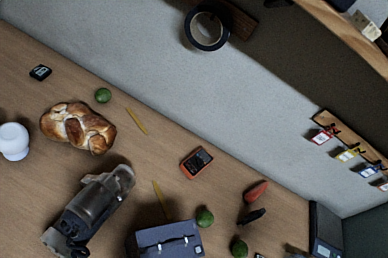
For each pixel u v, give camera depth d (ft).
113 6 1.986
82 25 2.210
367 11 1.465
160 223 2.031
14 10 2.267
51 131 1.863
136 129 2.481
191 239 1.632
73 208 1.298
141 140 2.432
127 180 1.829
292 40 1.786
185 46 2.088
